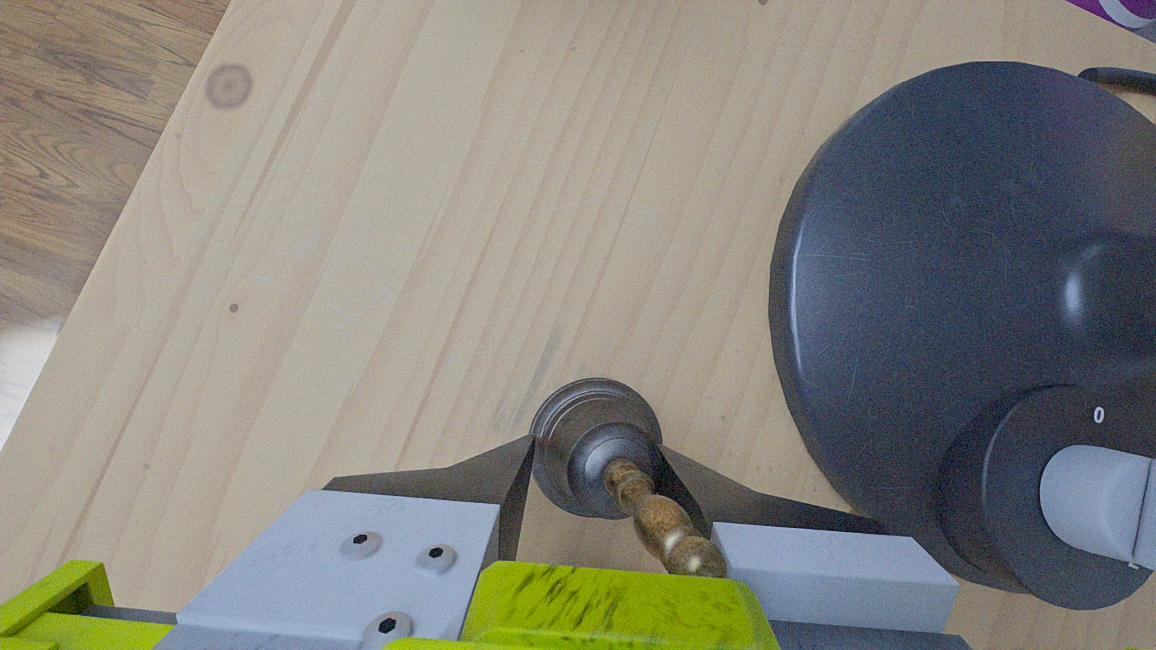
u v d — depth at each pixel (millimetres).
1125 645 171
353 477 91
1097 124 164
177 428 142
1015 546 130
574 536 152
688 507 98
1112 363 134
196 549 139
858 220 153
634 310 162
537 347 157
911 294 146
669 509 73
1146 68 197
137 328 143
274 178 152
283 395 146
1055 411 135
